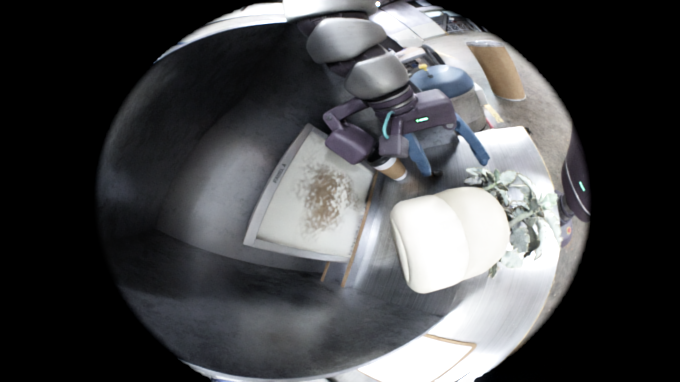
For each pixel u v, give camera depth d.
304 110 0.317
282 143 0.355
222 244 0.246
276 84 0.230
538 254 0.063
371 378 0.089
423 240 0.111
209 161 0.236
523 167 0.138
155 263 0.064
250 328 0.070
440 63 0.461
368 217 0.360
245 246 0.280
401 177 0.357
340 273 0.342
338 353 0.064
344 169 0.358
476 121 0.505
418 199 0.154
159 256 0.083
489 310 0.092
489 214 0.098
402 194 0.348
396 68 0.088
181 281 0.077
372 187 0.390
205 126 0.198
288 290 0.202
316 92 0.253
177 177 0.184
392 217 0.168
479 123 0.512
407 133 0.182
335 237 0.327
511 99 0.548
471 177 0.208
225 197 0.262
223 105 0.202
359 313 0.167
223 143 0.255
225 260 0.222
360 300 0.227
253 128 0.301
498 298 0.095
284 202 0.253
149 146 0.063
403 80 0.102
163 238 0.133
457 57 1.375
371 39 0.054
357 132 0.212
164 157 0.113
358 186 0.384
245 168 0.294
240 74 0.145
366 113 0.293
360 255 0.335
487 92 0.850
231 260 0.239
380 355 0.062
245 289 0.148
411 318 0.151
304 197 0.277
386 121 0.128
